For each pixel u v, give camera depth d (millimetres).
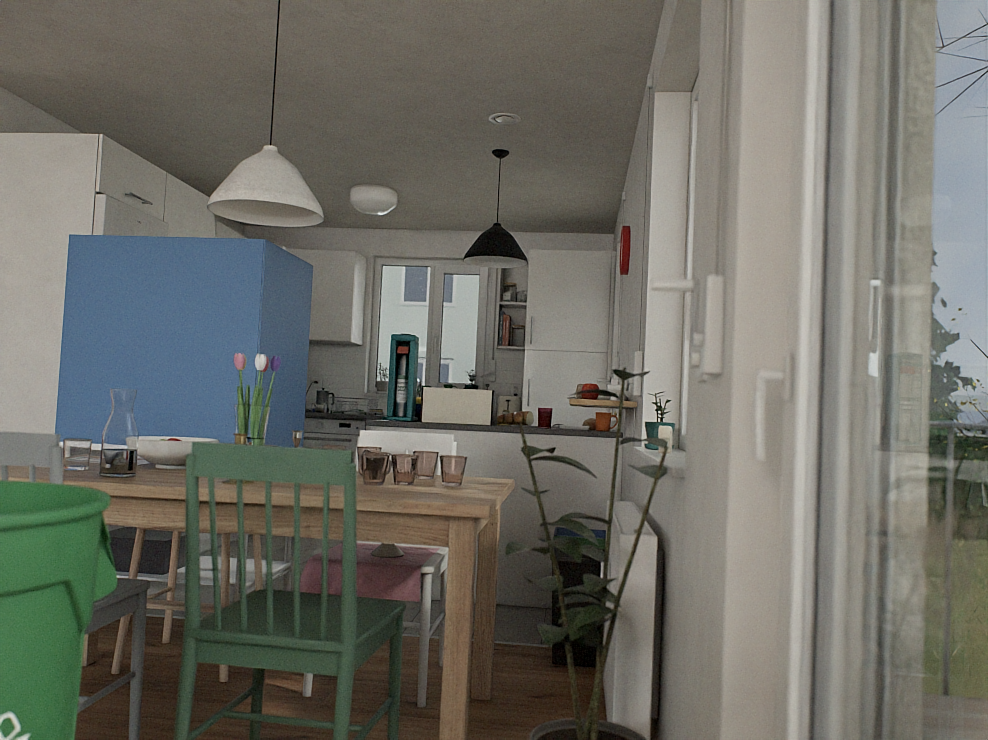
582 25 3044
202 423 3335
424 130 4281
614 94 3682
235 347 3336
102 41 3379
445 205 5844
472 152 4609
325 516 1784
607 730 1941
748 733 1284
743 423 1310
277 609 2063
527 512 4150
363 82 3680
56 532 1365
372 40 3252
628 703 2003
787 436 1232
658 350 3027
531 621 3850
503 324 6317
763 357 1312
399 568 2702
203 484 2248
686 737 1640
